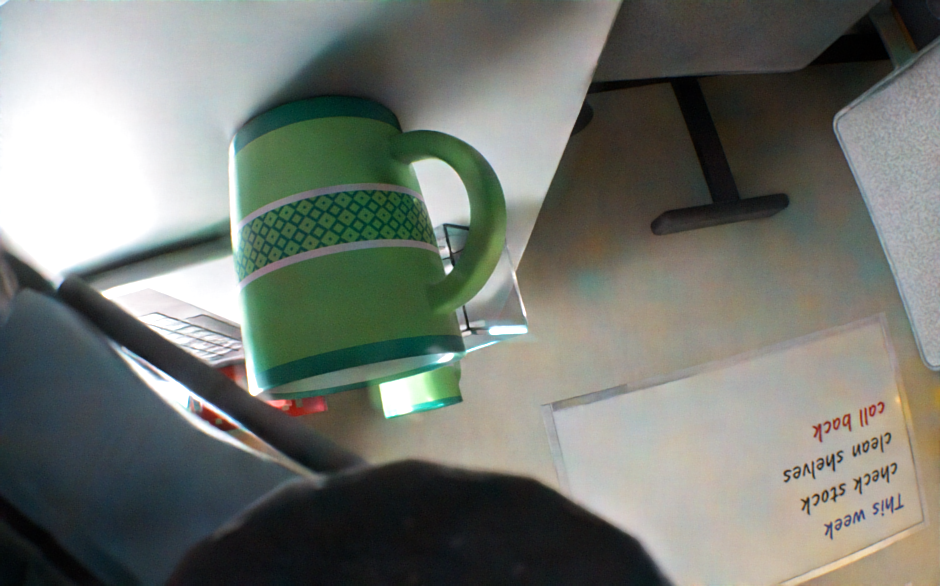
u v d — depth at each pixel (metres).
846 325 1.574
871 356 1.565
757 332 1.584
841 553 1.467
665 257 1.616
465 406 1.542
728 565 1.464
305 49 0.219
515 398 1.547
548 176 0.408
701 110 0.956
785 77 1.726
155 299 0.410
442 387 0.717
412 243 0.250
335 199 0.239
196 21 0.187
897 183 0.818
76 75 0.192
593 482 1.501
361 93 0.259
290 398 0.289
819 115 1.706
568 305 1.590
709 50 0.810
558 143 0.358
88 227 0.311
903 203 0.818
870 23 1.703
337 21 0.208
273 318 0.234
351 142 0.249
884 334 1.574
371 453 1.518
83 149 0.239
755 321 1.589
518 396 1.548
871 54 1.752
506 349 1.568
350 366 0.225
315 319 0.228
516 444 1.526
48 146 0.227
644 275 1.607
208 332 0.534
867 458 1.514
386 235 0.242
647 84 1.703
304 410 1.051
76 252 0.338
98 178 0.266
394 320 0.233
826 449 1.518
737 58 0.849
